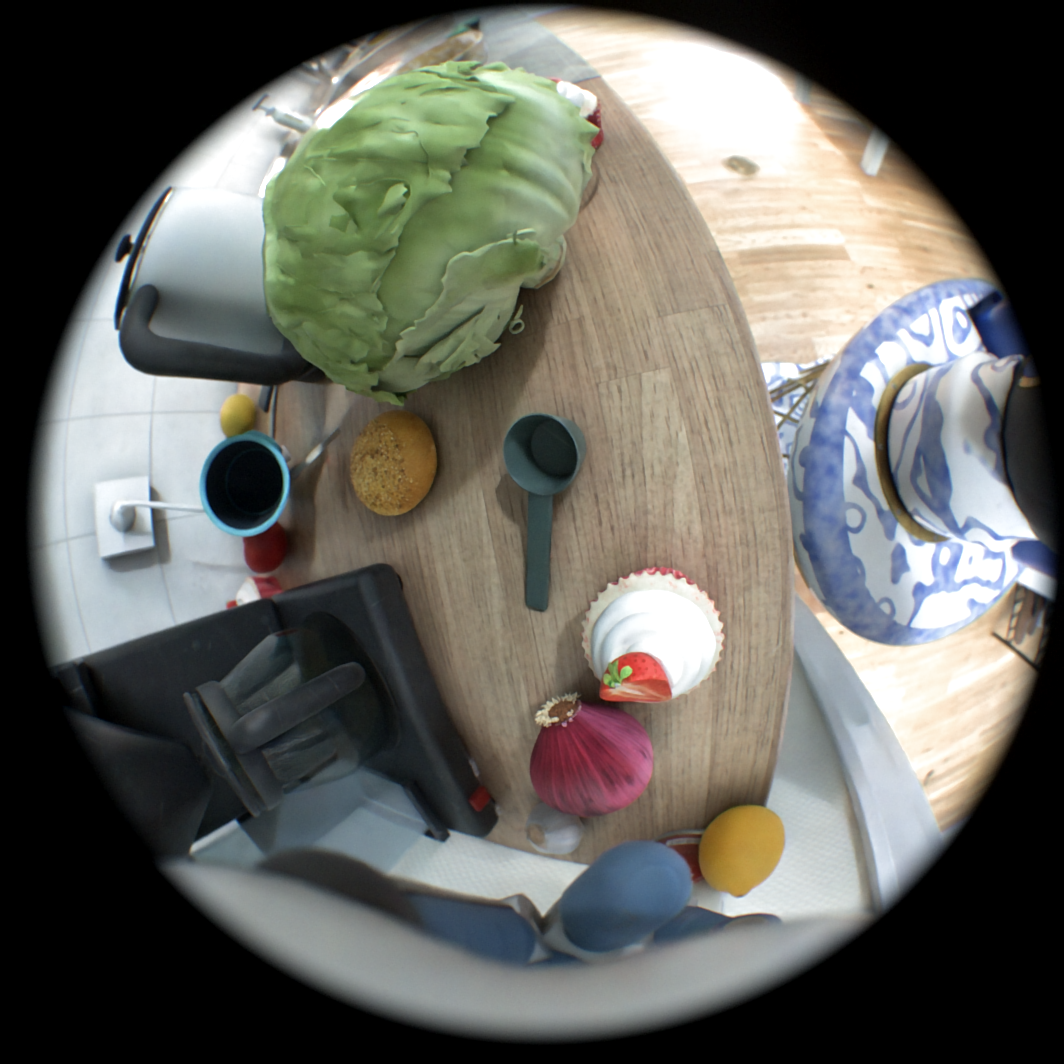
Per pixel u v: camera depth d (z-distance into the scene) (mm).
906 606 194
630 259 161
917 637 190
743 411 154
